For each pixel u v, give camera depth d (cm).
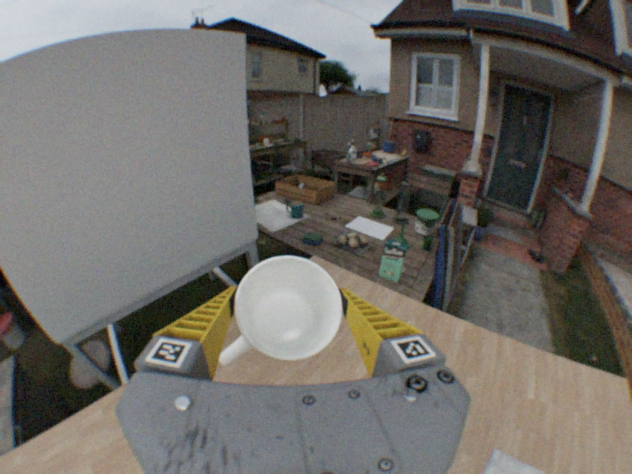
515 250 231.6
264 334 22.5
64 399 58.3
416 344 9.7
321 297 21.9
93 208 47.9
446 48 254.1
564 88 152.6
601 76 67.2
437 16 240.8
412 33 258.5
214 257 93.1
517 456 16.8
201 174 76.8
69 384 69.6
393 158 296.5
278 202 167.3
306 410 5.5
